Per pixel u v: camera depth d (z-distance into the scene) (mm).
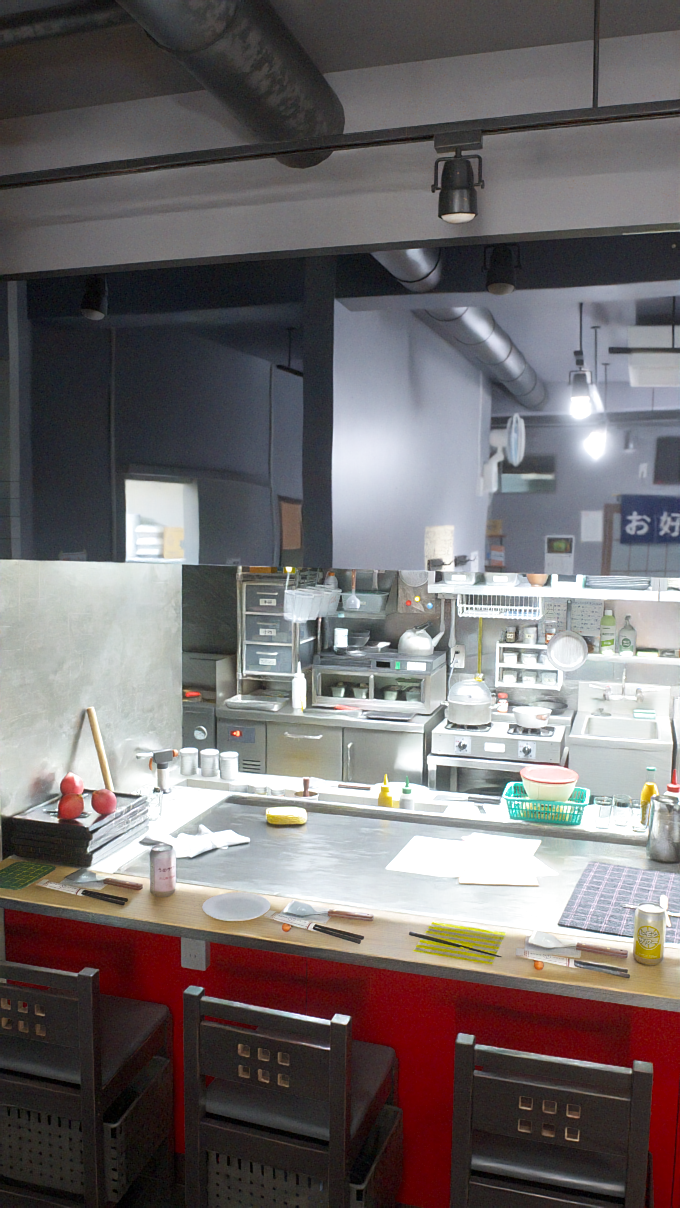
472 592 4693
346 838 2884
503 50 2064
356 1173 2188
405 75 2132
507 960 2074
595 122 1711
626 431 2019
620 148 2010
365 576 5233
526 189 2075
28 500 2473
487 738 4465
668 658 4702
